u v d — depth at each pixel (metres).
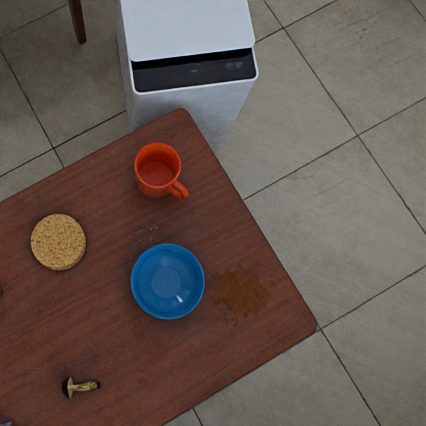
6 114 1.406
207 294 0.875
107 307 0.871
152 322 0.865
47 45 1.456
